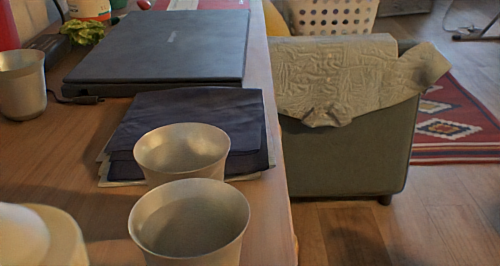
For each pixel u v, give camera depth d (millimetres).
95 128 505
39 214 170
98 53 644
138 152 338
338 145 1480
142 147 345
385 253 1422
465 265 1371
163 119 483
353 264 1386
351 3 1629
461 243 1452
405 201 1645
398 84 1346
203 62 602
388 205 1628
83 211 378
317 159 1507
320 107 1355
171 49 651
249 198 388
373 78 1337
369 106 1376
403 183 1564
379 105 1378
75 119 525
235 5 928
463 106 2286
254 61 676
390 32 3400
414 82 1338
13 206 154
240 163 415
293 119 1435
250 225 358
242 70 576
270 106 542
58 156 455
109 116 530
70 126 511
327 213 1598
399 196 1672
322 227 1535
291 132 1457
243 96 524
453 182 1739
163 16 810
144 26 757
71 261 150
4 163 446
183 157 372
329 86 1349
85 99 552
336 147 1484
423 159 1873
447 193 1680
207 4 941
